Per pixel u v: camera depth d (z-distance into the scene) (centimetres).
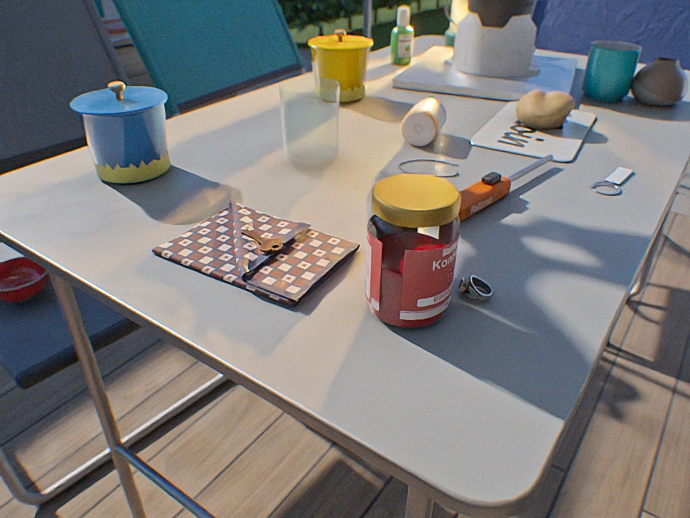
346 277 50.2
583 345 42.5
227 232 56.0
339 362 40.8
